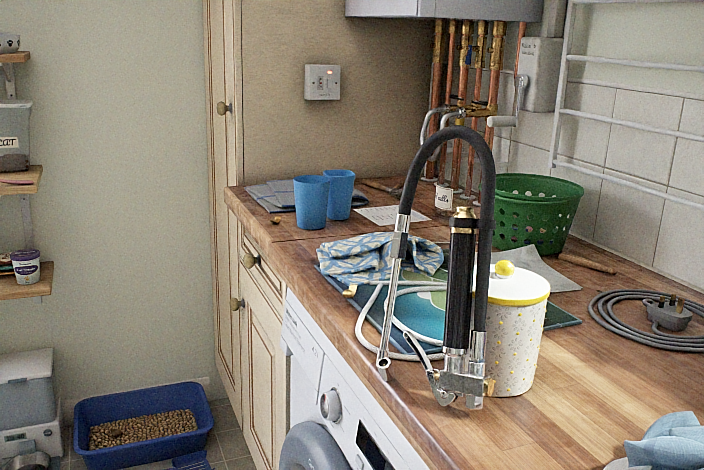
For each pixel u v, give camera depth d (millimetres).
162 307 2101
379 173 1749
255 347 1572
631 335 856
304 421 1114
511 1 1291
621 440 642
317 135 1647
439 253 1106
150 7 1813
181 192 2009
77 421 1962
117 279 2015
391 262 1060
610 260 1160
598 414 686
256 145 1594
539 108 1282
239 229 1622
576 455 617
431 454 642
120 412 2121
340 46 1598
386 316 733
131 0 1789
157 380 2173
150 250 2028
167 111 1919
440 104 1756
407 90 1705
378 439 825
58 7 1725
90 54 1791
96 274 1985
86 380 2077
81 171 1877
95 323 2031
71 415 2085
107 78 1827
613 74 1166
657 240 1109
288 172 1648
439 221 1362
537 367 780
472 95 1606
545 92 1276
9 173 1700
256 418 1639
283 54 1550
